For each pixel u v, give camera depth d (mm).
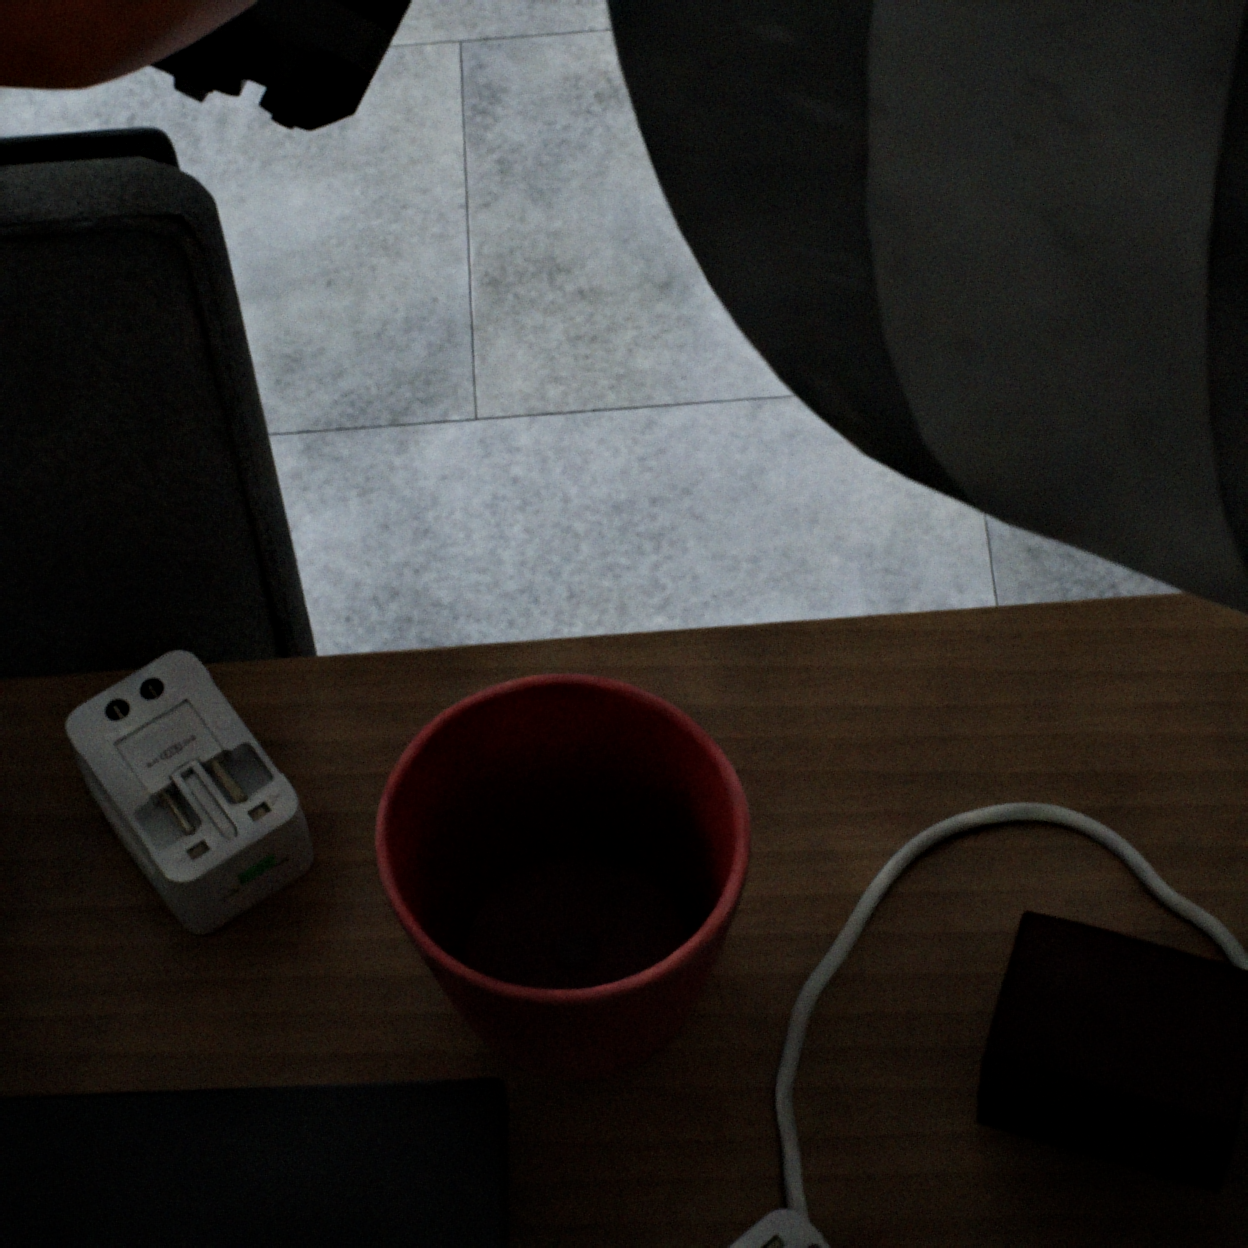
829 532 1969
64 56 374
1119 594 1938
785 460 1998
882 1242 972
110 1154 972
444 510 1990
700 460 2001
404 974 1024
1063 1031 949
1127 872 1032
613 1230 977
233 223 2113
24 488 1082
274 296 2081
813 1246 929
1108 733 1059
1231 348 260
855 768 1056
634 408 2025
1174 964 960
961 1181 981
